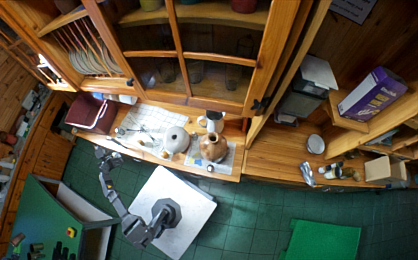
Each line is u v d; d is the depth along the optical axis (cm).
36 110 115.4
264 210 150.0
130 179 168.0
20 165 88.1
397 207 118.3
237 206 153.8
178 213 81.8
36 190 84.4
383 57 34.0
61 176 156.3
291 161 86.0
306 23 22.7
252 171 84.6
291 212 146.3
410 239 86.1
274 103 47.3
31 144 104.1
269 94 41.3
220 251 131.4
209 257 128.4
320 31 40.4
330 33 39.2
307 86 45.0
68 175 166.1
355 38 35.3
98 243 110.4
